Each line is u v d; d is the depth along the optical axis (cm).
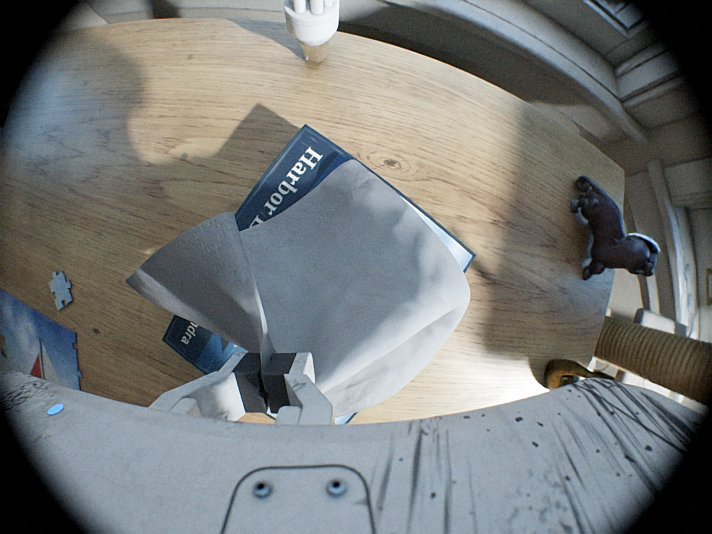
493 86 21.3
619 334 30.3
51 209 17.6
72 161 17.6
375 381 18.0
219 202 19.8
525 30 30.2
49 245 17.8
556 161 22.5
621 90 32.0
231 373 7.3
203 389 6.3
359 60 20.0
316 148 16.8
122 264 19.1
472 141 21.5
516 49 31.7
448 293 13.0
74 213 18.1
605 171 23.4
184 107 18.8
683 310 39.6
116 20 36.2
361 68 20.1
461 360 22.7
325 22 13.9
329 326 11.7
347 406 18.0
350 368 9.9
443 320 17.4
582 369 18.9
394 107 20.6
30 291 17.7
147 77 18.0
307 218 16.6
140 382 19.9
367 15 36.6
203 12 38.5
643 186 42.3
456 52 40.5
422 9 30.2
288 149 16.6
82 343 18.9
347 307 12.1
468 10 29.1
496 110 21.5
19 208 16.8
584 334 24.4
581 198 22.6
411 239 14.0
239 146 19.6
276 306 14.1
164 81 18.2
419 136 21.0
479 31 31.1
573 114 43.2
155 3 32.4
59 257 18.1
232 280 7.9
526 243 22.7
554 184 22.6
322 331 11.8
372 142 20.7
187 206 19.5
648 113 30.1
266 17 41.0
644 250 16.4
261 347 7.8
